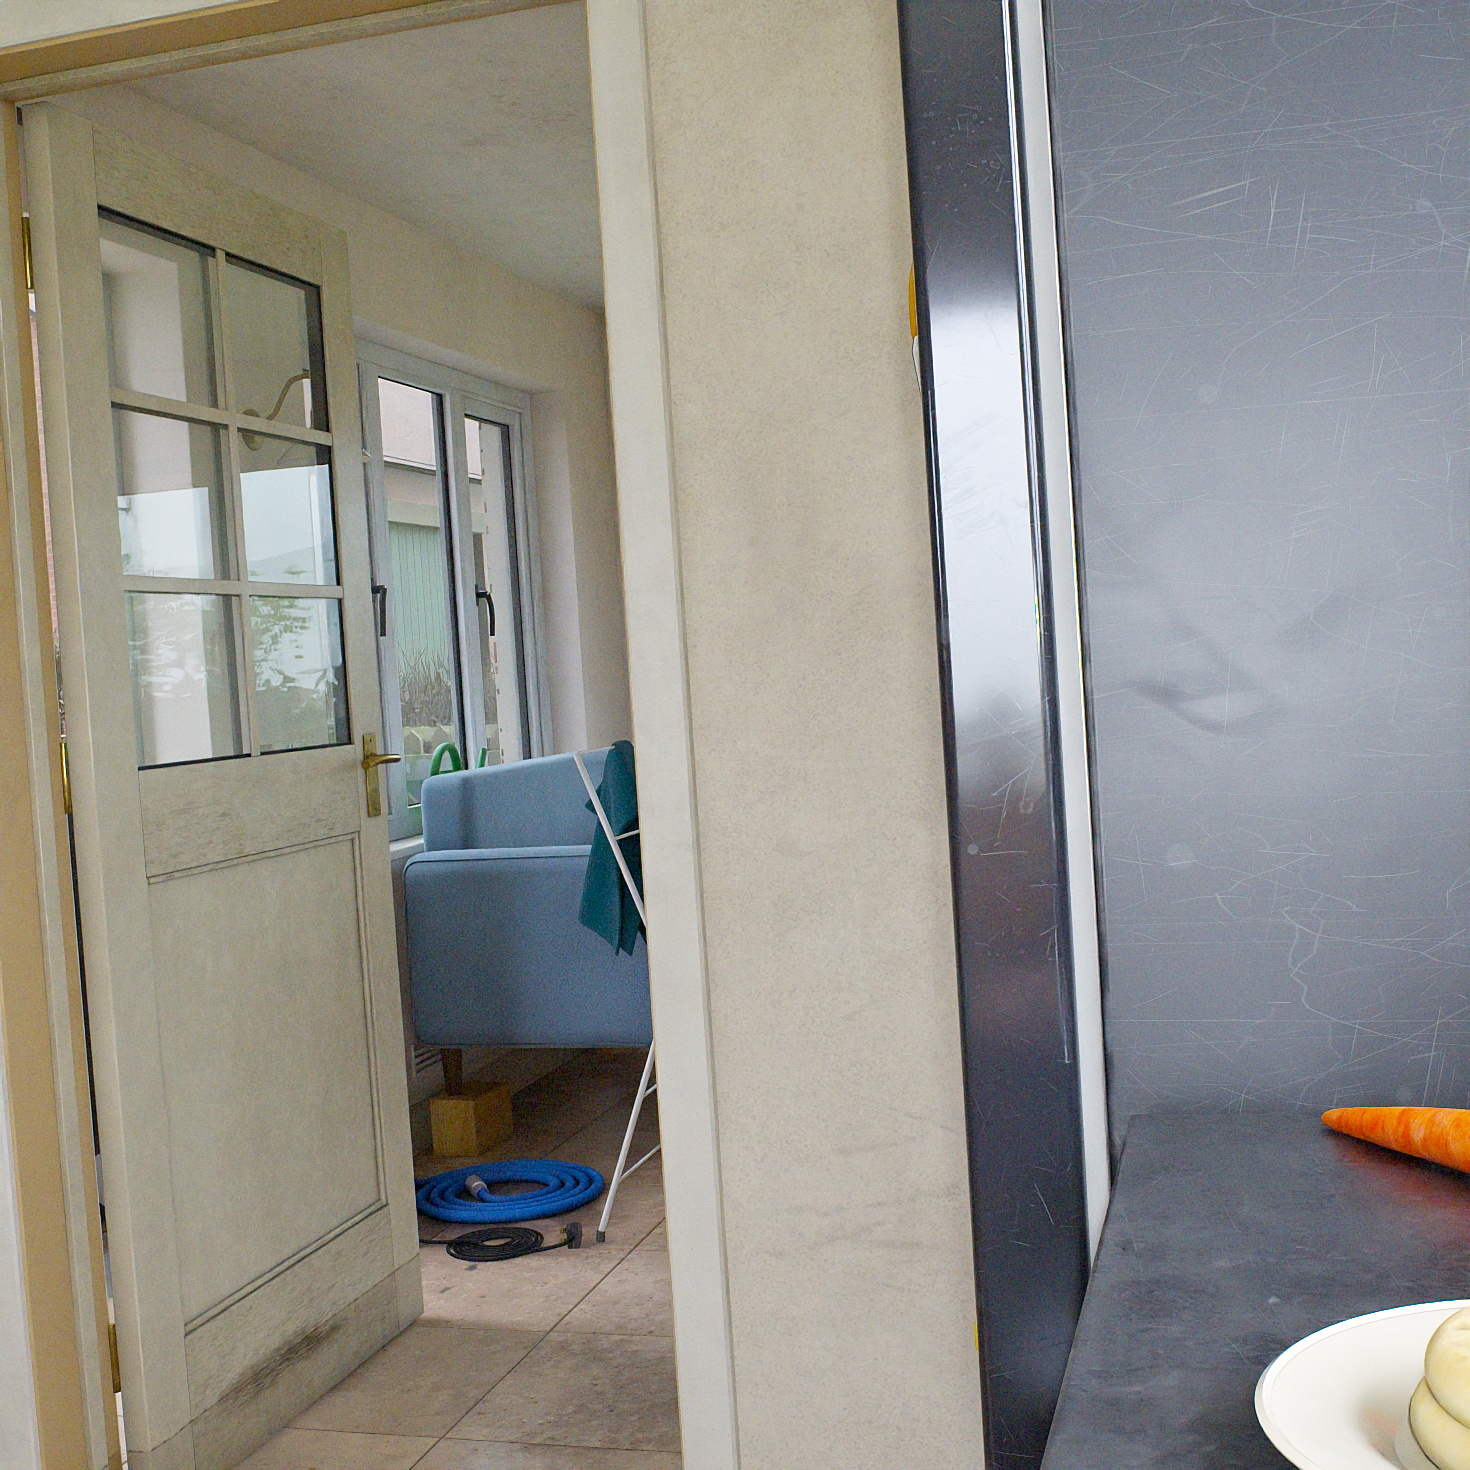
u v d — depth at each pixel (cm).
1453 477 88.6
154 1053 258.3
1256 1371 57.4
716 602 206.1
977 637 95.4
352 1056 316.8
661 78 204.6
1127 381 92.6
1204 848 92.8
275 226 303.2
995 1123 96.4
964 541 95.3
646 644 207.0
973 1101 96.8
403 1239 328.5
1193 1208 74.5
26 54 228.1
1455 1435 47.1
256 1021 287.4
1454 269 88.1
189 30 224.2
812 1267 207.1
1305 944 91.7
